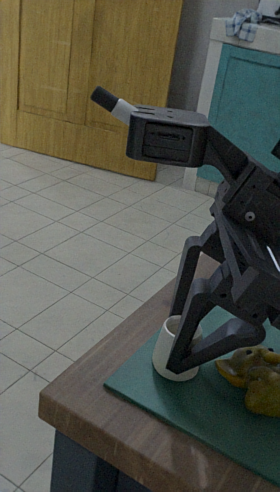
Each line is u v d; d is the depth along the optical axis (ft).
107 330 5.791
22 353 5.284
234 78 8.514
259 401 1.130
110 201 8.780
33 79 9.642
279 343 1.423
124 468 1.103
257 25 8.256
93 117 9.598
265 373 1.148
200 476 1.035
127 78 9.104
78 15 8.929
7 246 7.053
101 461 1.178
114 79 9.181
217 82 8.658
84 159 9.992
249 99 8.504
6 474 4.076
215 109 8.837
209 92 8.848
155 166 9.612
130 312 6.141
